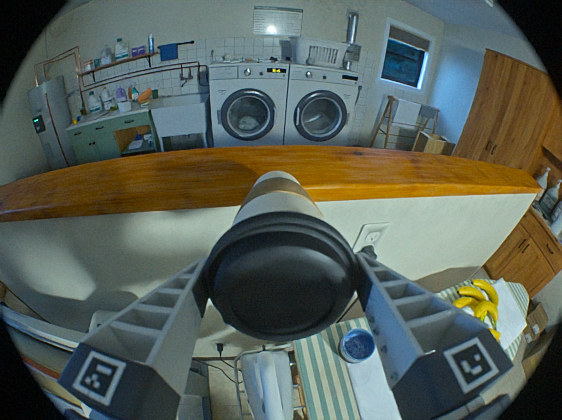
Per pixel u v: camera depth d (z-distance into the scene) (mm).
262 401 326
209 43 1963
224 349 927
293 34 2038
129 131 2253
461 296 565
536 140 942
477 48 1523
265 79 1710
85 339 53
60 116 1604
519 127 1102
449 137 2479
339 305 103
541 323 842
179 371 68
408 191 365
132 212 299
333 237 100
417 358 53
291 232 98
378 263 110
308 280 99
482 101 1466
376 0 1737
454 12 1315
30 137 1468
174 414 53
